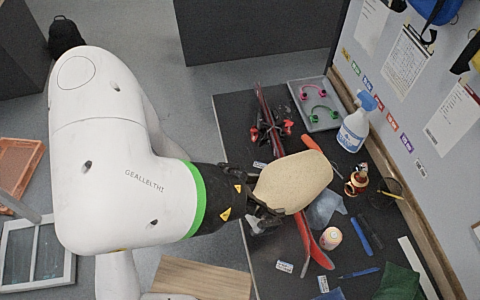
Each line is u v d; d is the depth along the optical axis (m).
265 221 0.430
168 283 1.020
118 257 0.728
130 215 0.253
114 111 0.280
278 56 2.875
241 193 0.408
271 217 0.466
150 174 0.281
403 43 0.826
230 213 0.394
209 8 2.220
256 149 1.135
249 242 0.927
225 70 2.745
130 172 0.263
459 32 0.626
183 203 0.302
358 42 1.060
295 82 1.330
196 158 2.172
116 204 0.245
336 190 1.036
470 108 0.643
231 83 2.644
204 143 2.253
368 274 0.870
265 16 2.420
